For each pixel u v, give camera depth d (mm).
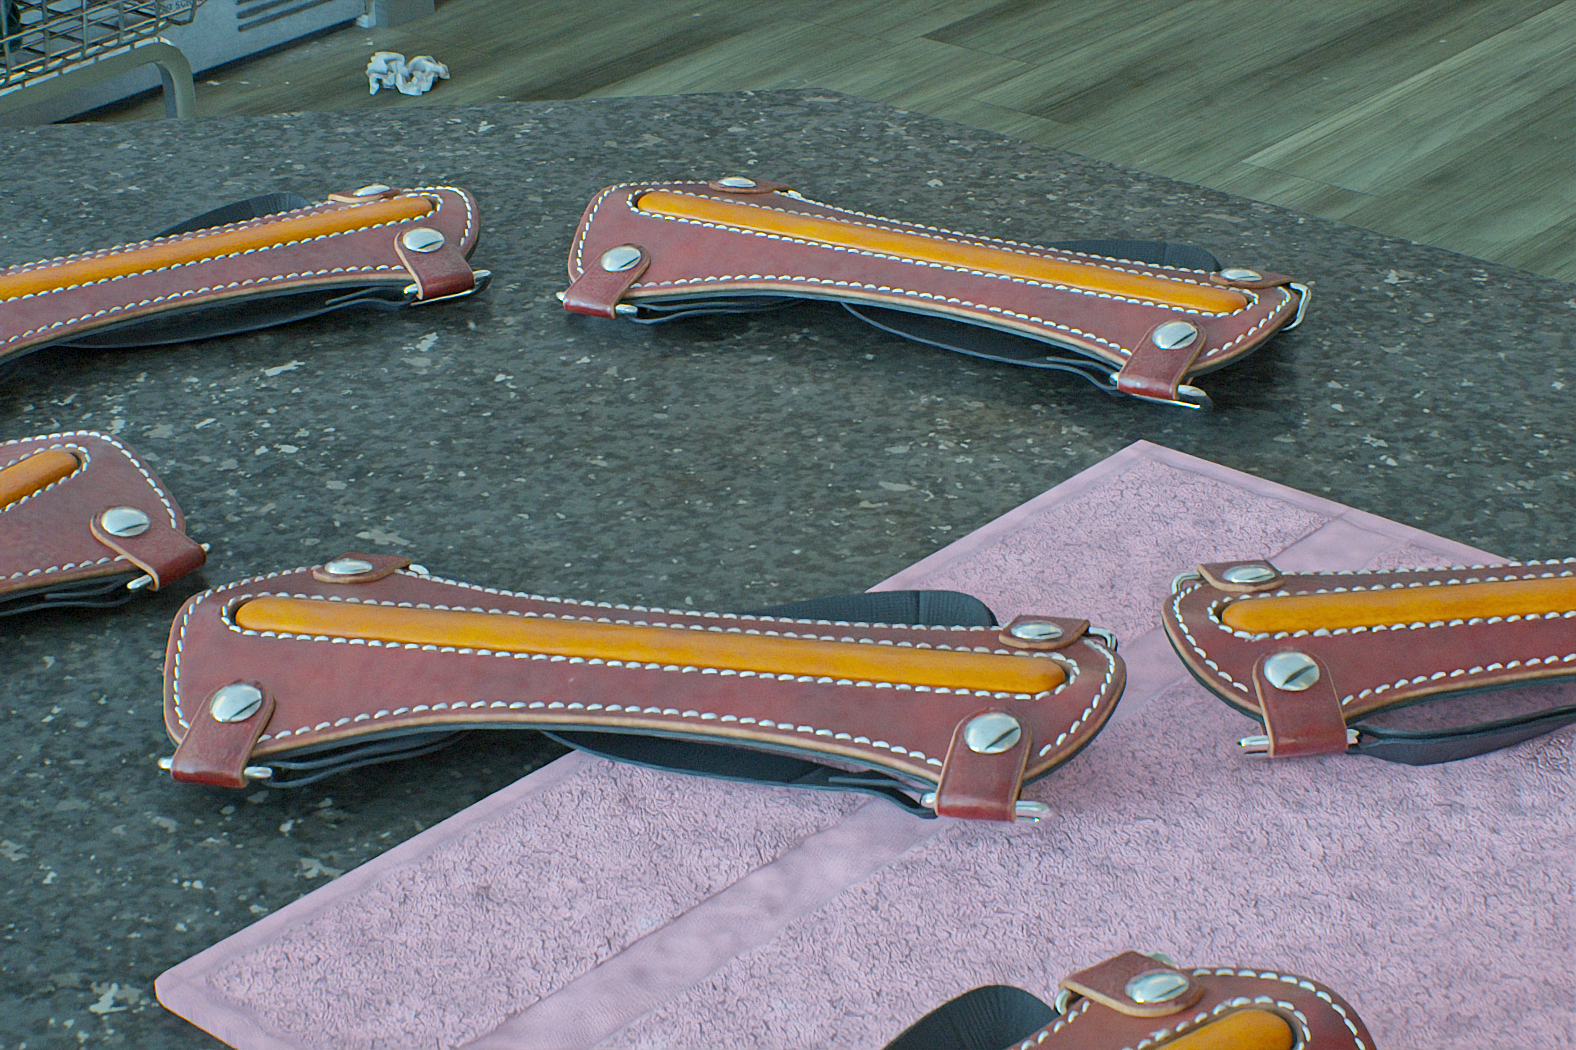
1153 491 848
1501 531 830
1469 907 676
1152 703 753
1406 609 744
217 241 972
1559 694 750
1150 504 841
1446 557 811
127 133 1119
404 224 986
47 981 677
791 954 670
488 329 963
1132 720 747
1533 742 732
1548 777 719
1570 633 738
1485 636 738
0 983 676
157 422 914
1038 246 962
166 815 732
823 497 860
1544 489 850
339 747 756
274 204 1025
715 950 672
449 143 1100
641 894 691
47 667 793
